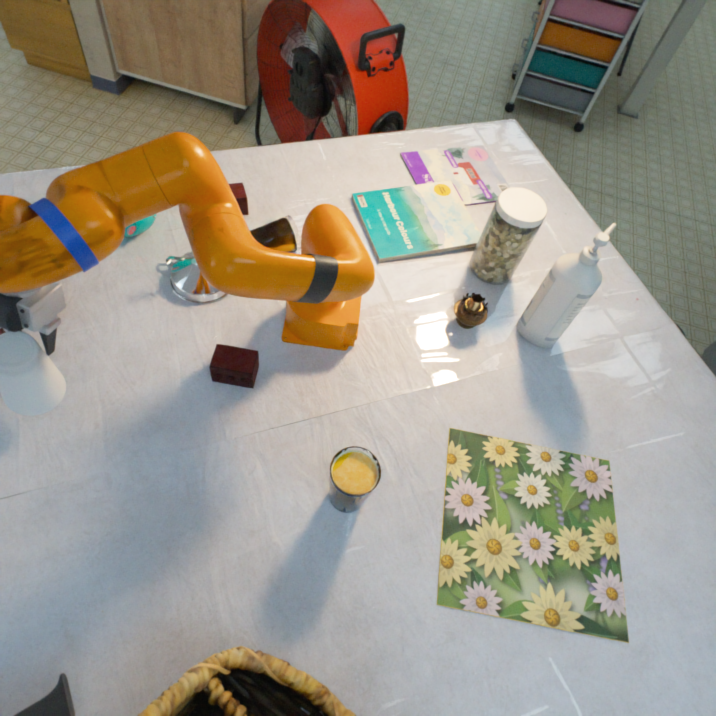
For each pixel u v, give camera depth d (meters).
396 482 0.915
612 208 2.576
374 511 0.884
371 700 0.741
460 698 0.756
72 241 0.595
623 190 2.664
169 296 1.062
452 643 0.793
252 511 0.858
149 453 0.886
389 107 1.884
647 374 1.113
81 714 0.692
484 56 3.196
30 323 0.701
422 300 1.141
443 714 0.743
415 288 1.157
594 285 0.952
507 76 3.107
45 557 0.784
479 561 0.860
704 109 3.196
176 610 0.769
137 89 2.595
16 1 2.319
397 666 0.767
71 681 0.709
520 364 1.081
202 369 0.984
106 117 2.455
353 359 1.039
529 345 1.113
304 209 1.244
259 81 2.245
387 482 0.913
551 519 0.914
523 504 0.922
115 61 2.441
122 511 0.832
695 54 3.570
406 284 1.160
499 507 0.913
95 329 1.000
